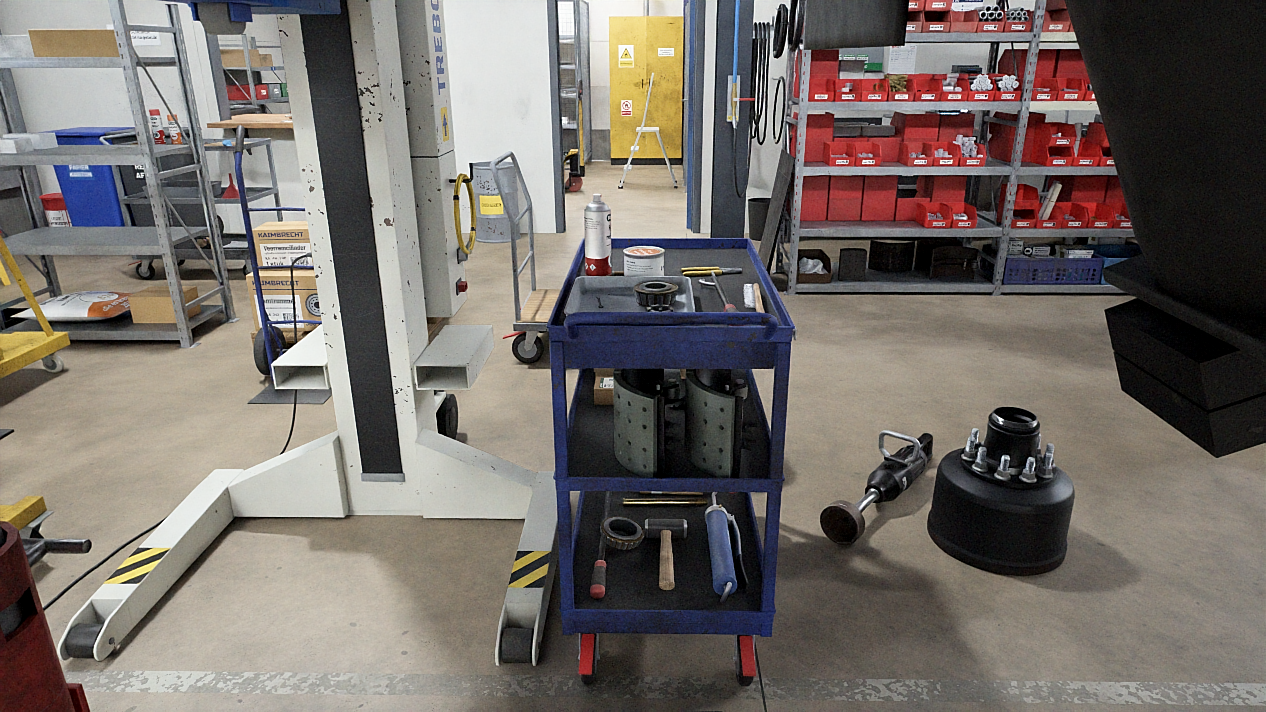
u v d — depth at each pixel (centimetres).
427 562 245.9
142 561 227.2
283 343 396.0
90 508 275.9
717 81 475.4
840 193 522.4
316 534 260.5
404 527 264.3
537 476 268.6
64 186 634.1
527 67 657.8
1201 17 37.0
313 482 261.7
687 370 190.4
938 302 503.8
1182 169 42.0
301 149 229.4
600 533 224.4
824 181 519.9
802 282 519.6
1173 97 40.3
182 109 674.4
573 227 728.2
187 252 547.2
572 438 201.4
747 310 184.1
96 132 616.1
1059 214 504.1
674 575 206.1
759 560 212.1
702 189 689.4
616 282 195.9
